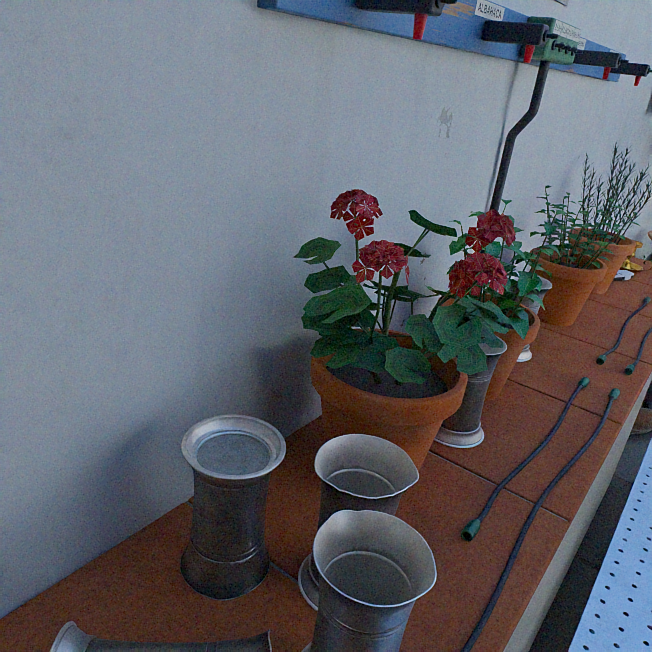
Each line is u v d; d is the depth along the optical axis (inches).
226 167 20.26
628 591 26.60
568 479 29.19
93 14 14.80
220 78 18.74
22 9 13.46
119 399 19.98
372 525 17.47
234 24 18.46
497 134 38.77
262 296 24.29
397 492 18.36
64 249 16.38
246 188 21.39
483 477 28.68
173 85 17.41
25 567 19.19
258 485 19.30
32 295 16.09
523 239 51.69
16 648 18.10
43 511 19.00
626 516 31.35
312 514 24.89
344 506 18.71
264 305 24.60
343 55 23.24
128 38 15.77
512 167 43.20
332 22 21.52
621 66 51.09
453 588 22.15
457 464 29.40
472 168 37.28
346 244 28.11
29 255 15.62
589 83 51.83
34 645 18.25
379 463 20.99
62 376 17.79
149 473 22.52
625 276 61.67
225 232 21.30
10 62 13.63
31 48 13.90
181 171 18.76
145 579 20.95
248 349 24.76
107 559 21.55
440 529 24.95
